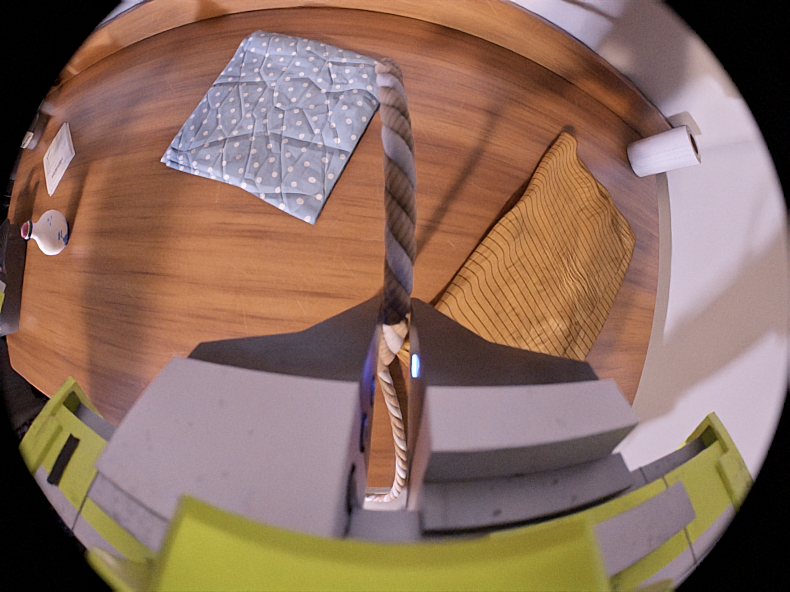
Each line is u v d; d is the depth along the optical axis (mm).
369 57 165
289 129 167
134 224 152
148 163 148
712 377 187
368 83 166
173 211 160
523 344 223
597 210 218
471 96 192
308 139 170
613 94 192
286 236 180
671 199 273
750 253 128
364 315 74
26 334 111
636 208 244
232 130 158
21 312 106
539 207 208
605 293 240
